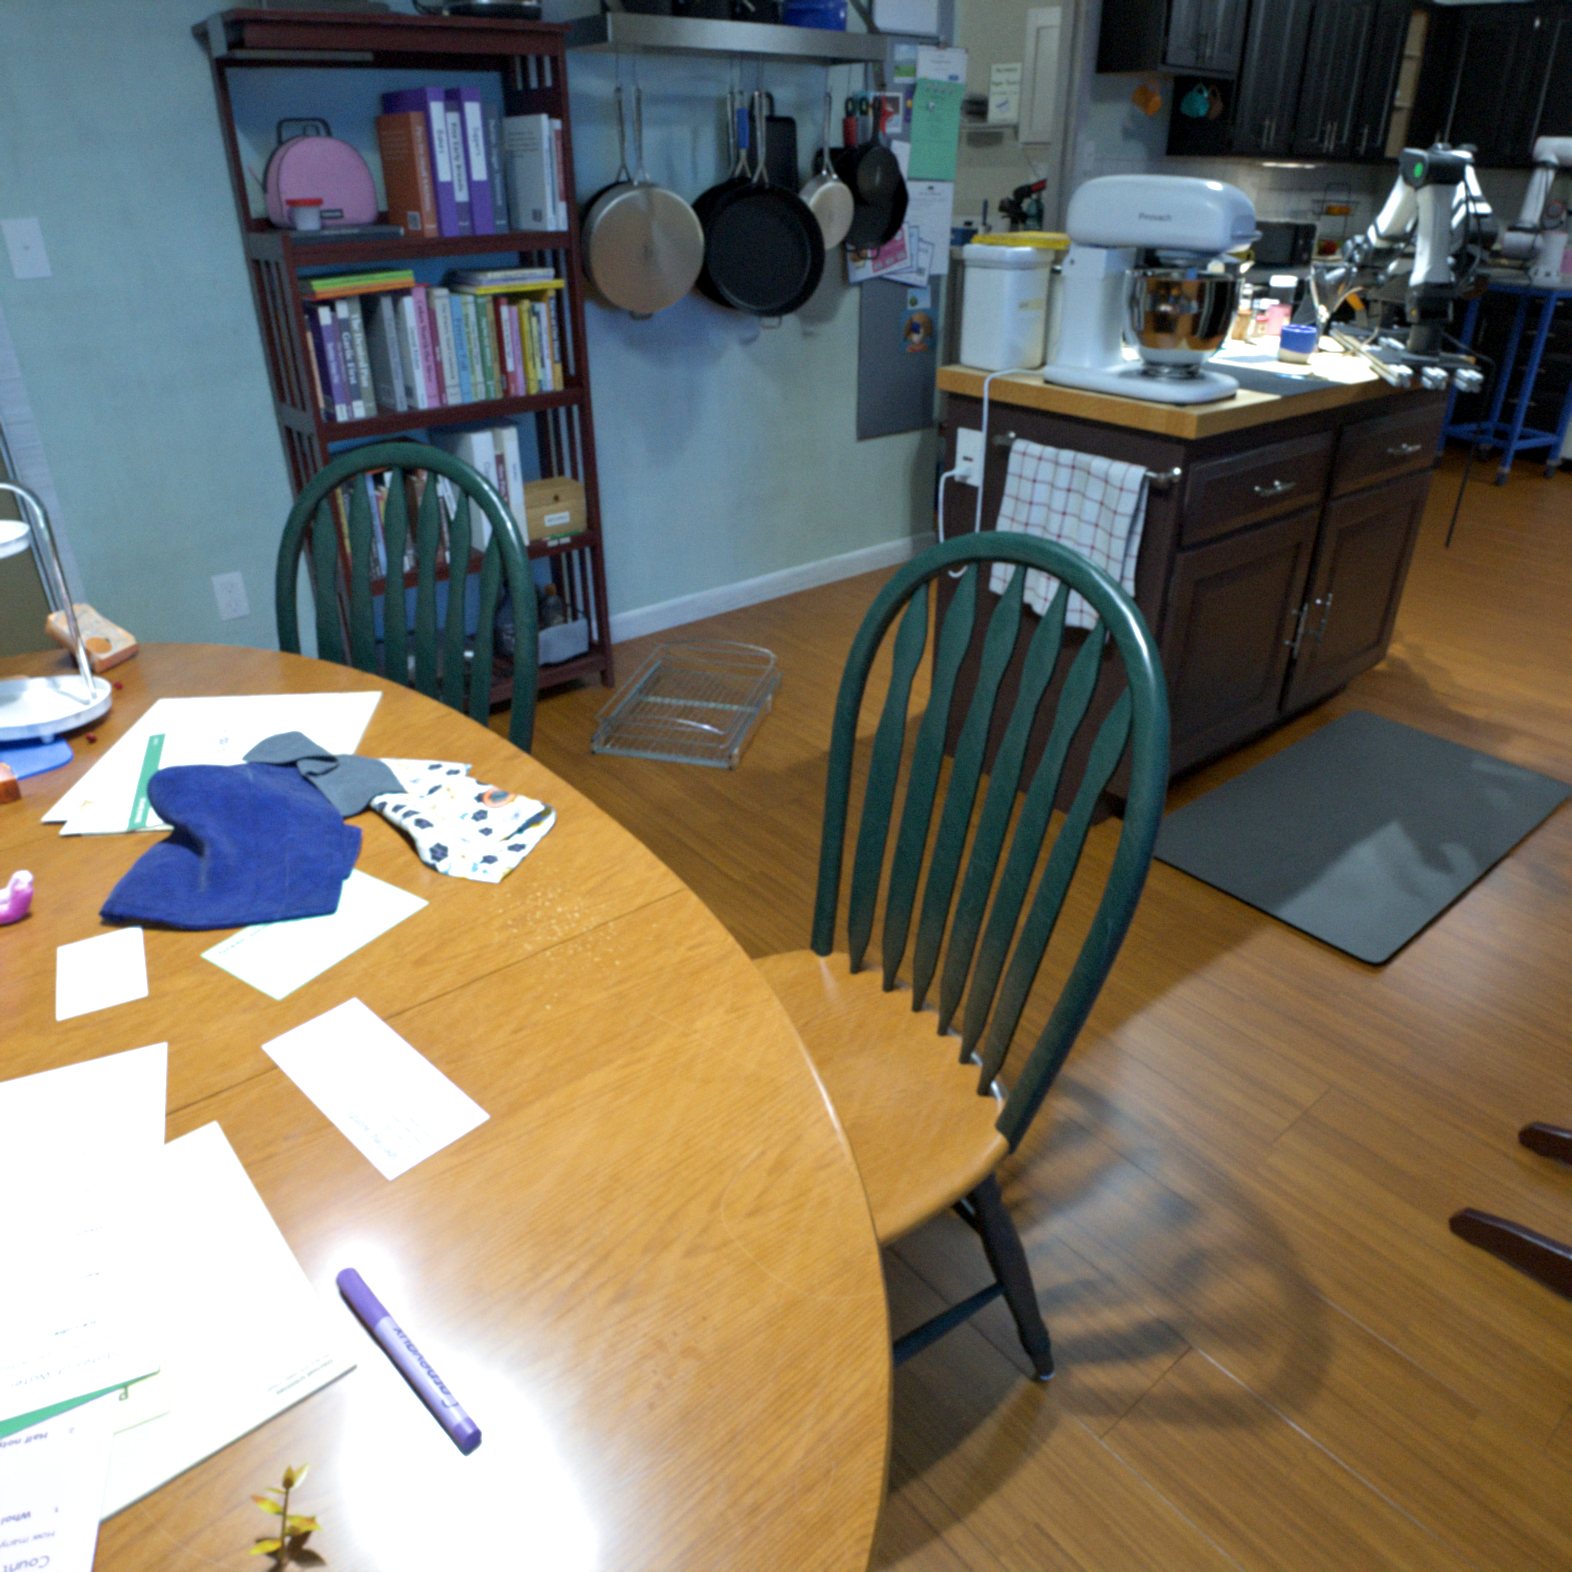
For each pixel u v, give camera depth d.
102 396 2.351
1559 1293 1.447
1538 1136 1.649
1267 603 2.433
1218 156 4.816
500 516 1.370
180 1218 0.660
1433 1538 1.181
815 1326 0.605
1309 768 2.703
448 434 2.730
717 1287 0.627
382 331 2.451
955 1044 1.236
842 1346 0.594
